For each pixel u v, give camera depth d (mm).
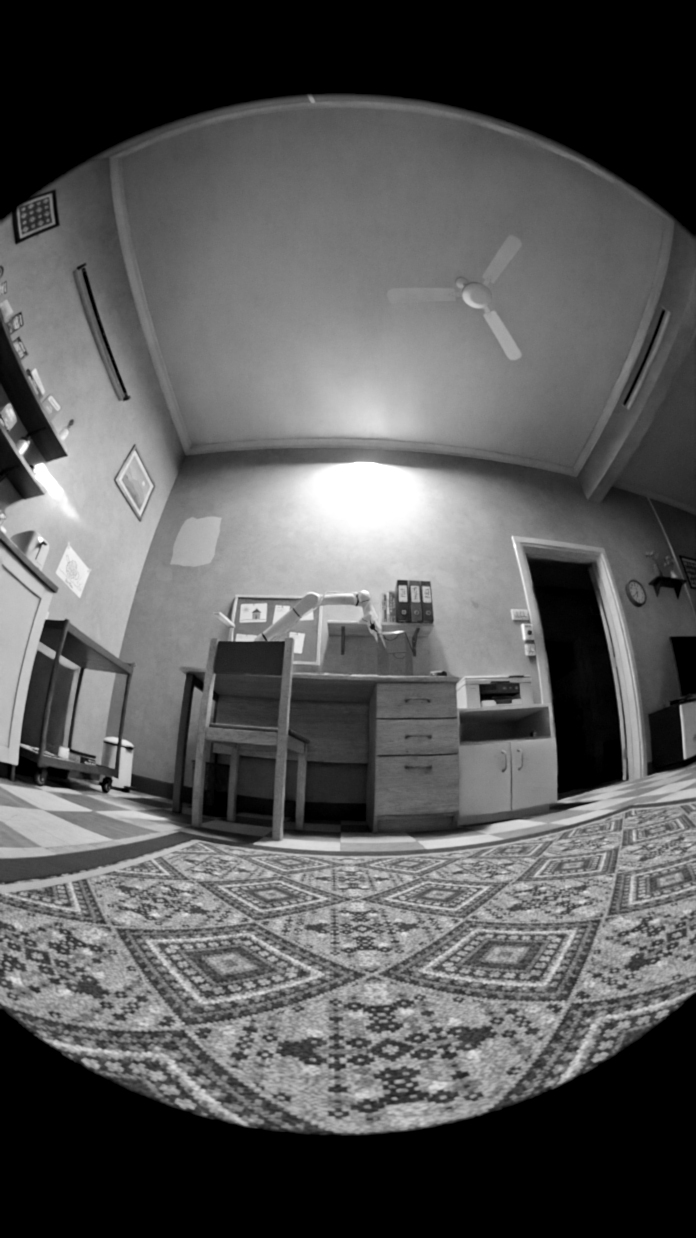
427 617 2297
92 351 1515
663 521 3104
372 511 2979
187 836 983
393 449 3323
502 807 1547
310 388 2784
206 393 2765
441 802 1492
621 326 1578
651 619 2541
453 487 3117
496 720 2126
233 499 3061
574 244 1055
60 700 1714
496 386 2574
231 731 1384
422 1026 144
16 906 177
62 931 188
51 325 1031
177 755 1600
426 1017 159
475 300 1556
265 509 3000
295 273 1763
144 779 2051
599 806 1293
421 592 2373
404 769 1566
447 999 187
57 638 1411
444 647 2470
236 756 1679
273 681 1815
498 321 1685
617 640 2544
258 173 858
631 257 861
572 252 1138
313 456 3286
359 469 3201
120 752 1687
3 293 470
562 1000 120
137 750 2146
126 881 444
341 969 275
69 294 1020
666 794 967
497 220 1115
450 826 1481
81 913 257
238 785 2080
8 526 1236
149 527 2830
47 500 1524
